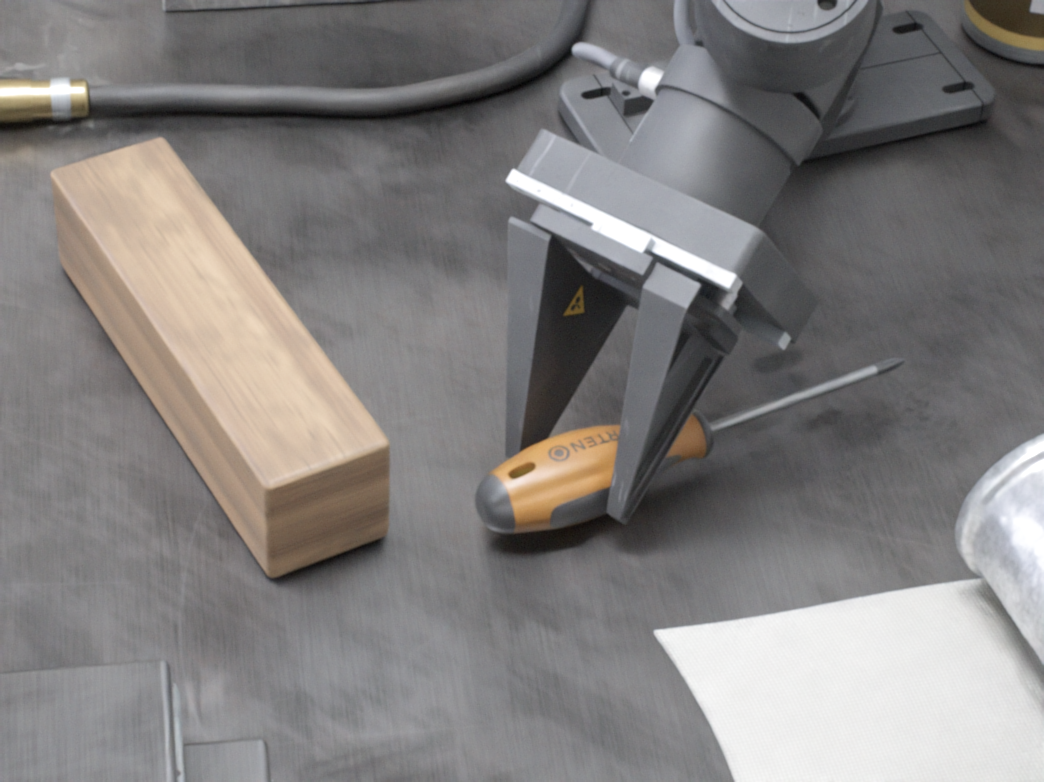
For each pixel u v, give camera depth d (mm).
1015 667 894
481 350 1006
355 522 911
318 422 899
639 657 892
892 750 865
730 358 1008
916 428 983
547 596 911
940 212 1081
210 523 931
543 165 903
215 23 1161
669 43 1164
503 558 924
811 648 896
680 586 917
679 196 876
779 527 941
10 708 724
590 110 1105
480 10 1177
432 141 1103
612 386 994
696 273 867
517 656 890
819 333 1021
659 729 869
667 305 866
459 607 906
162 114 1110
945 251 1062
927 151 1112
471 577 917
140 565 914
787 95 888
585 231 881
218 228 975
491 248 1052
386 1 1179
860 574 925
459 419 976
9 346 996
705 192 885
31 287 1023
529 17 1175
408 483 950
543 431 945
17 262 1033
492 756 857
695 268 865
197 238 970
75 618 895
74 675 734
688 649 894
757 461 966
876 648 897
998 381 1005
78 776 707
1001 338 1024
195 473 949
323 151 1095
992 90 1127
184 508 936
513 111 1121
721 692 880
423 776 850
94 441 960
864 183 1094
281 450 888
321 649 889
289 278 1033
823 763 859
